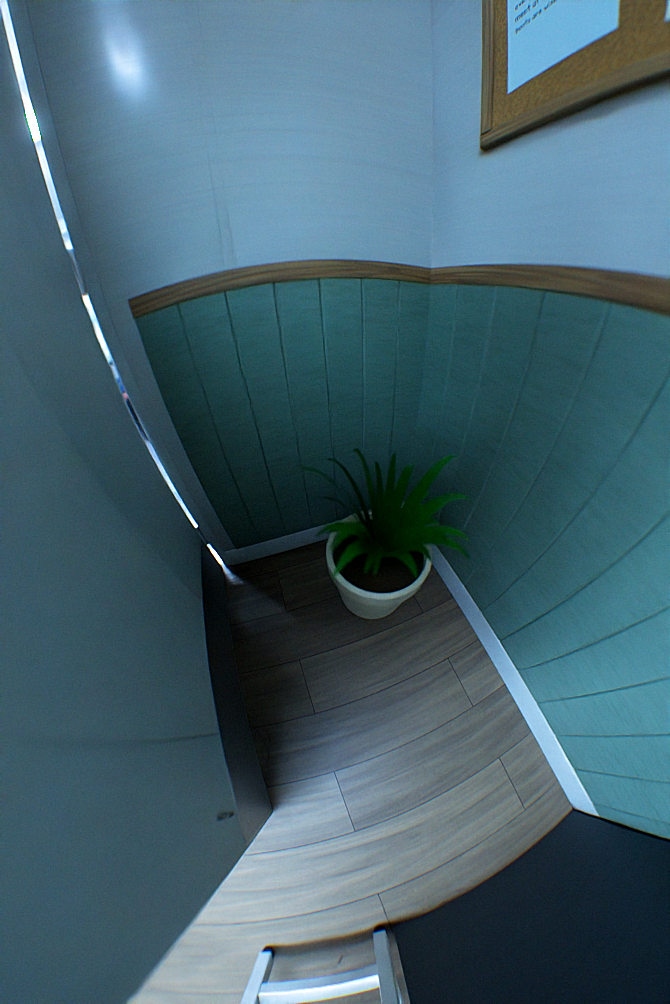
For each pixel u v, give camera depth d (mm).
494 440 470
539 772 308
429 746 446
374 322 504
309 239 341
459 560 712
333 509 916
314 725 528
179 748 244
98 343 325
